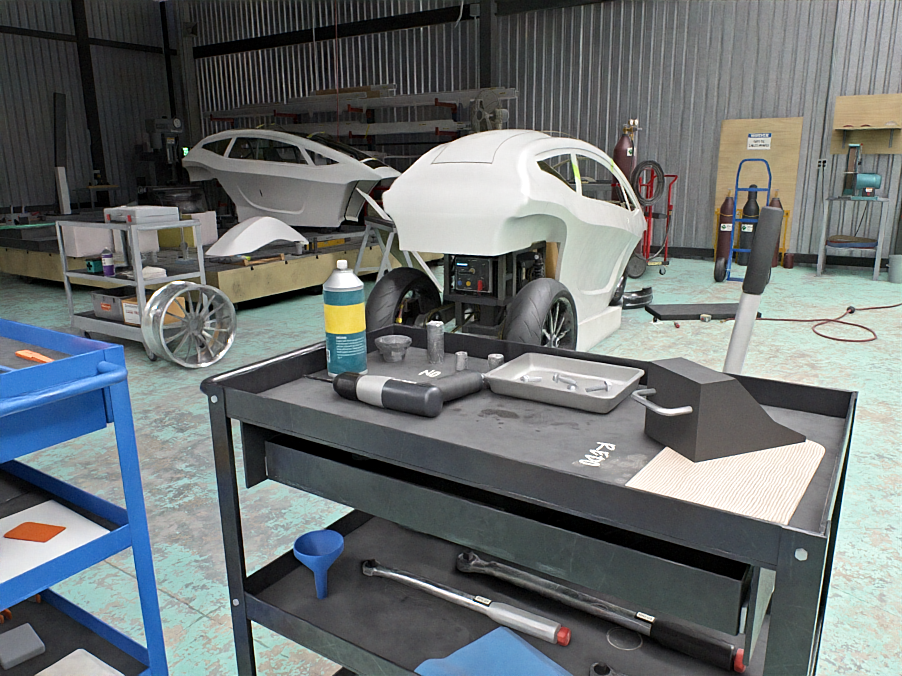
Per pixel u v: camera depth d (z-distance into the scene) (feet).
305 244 21.630
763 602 2.271
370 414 3.218
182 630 6.008
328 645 3.220
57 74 35.336
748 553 2.023
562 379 3.576
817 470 2.584
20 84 33.952
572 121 29.421
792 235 25.736
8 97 33.545
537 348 3.891
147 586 4.349
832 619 6.045
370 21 33.610
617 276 16.487
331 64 35.787
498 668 3.122
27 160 34.666
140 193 36.478
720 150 26.251
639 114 27.901
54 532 4.302
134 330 14.117
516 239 11.150
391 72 33.877
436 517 2.837
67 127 36.185
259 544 7.365
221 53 39.649
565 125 29.626
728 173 26.274
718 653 3.096
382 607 3.590
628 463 2.667
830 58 23.855
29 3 33.771
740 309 3.697
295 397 3.463
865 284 22.027
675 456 2.700
